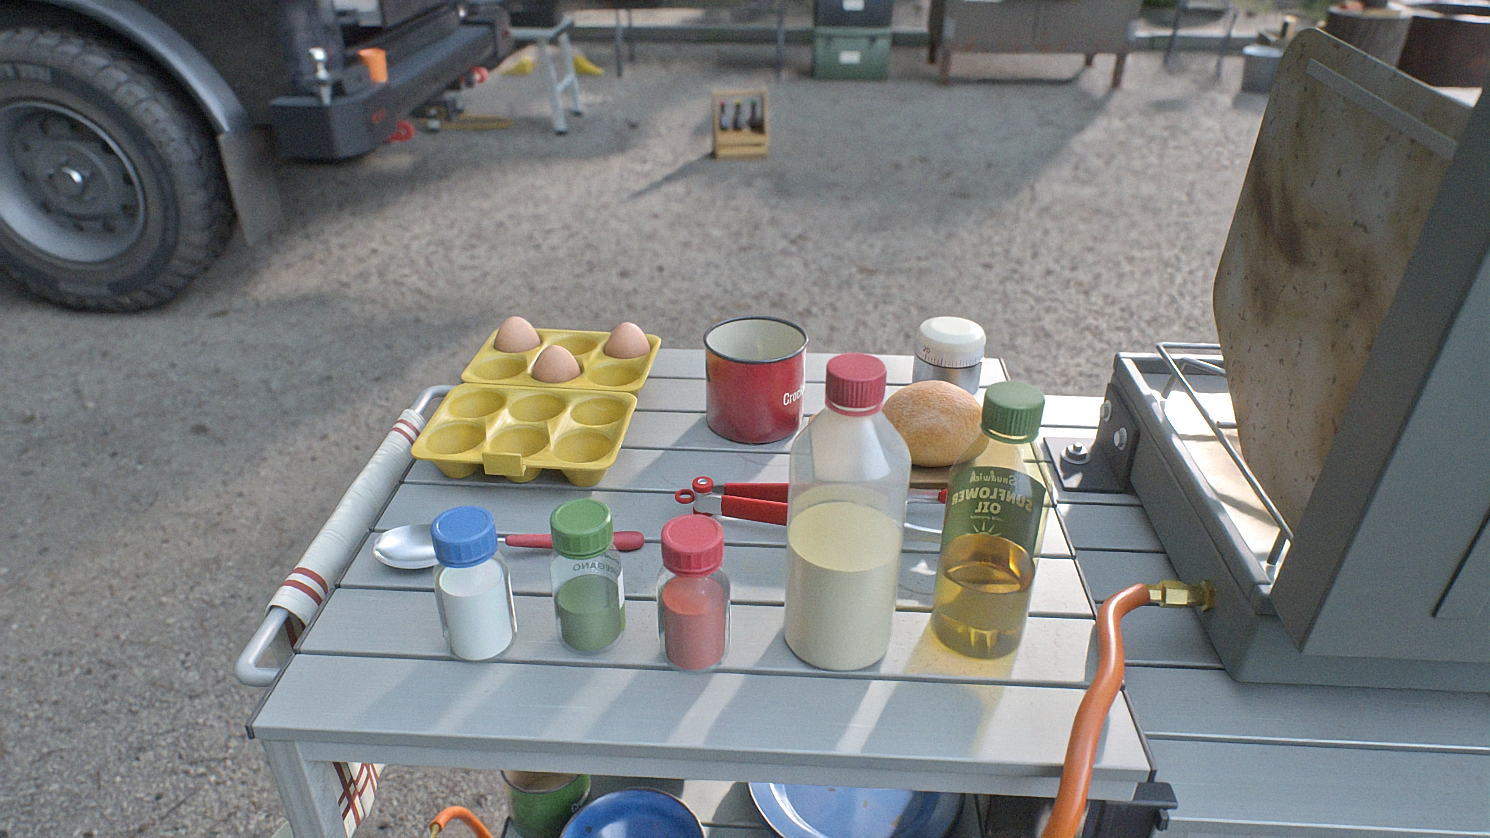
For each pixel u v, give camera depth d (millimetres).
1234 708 638
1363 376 502
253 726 571
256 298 3160
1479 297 428
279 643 716
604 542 587
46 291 3004
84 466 2317
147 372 2724
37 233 2936
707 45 7020
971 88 5859
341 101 2750
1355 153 524
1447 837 561
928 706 586
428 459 760
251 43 2743
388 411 2540
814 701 589
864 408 533
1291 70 588
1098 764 550
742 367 800
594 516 589
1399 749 615
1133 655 679
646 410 889
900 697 592
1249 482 667
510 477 778
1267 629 614
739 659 618
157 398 2592
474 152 4626
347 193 4089
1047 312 3097
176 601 1913
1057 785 565
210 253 3001
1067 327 3004
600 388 846
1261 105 5522
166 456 2357
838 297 3191
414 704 585
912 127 5065
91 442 2410
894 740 564
